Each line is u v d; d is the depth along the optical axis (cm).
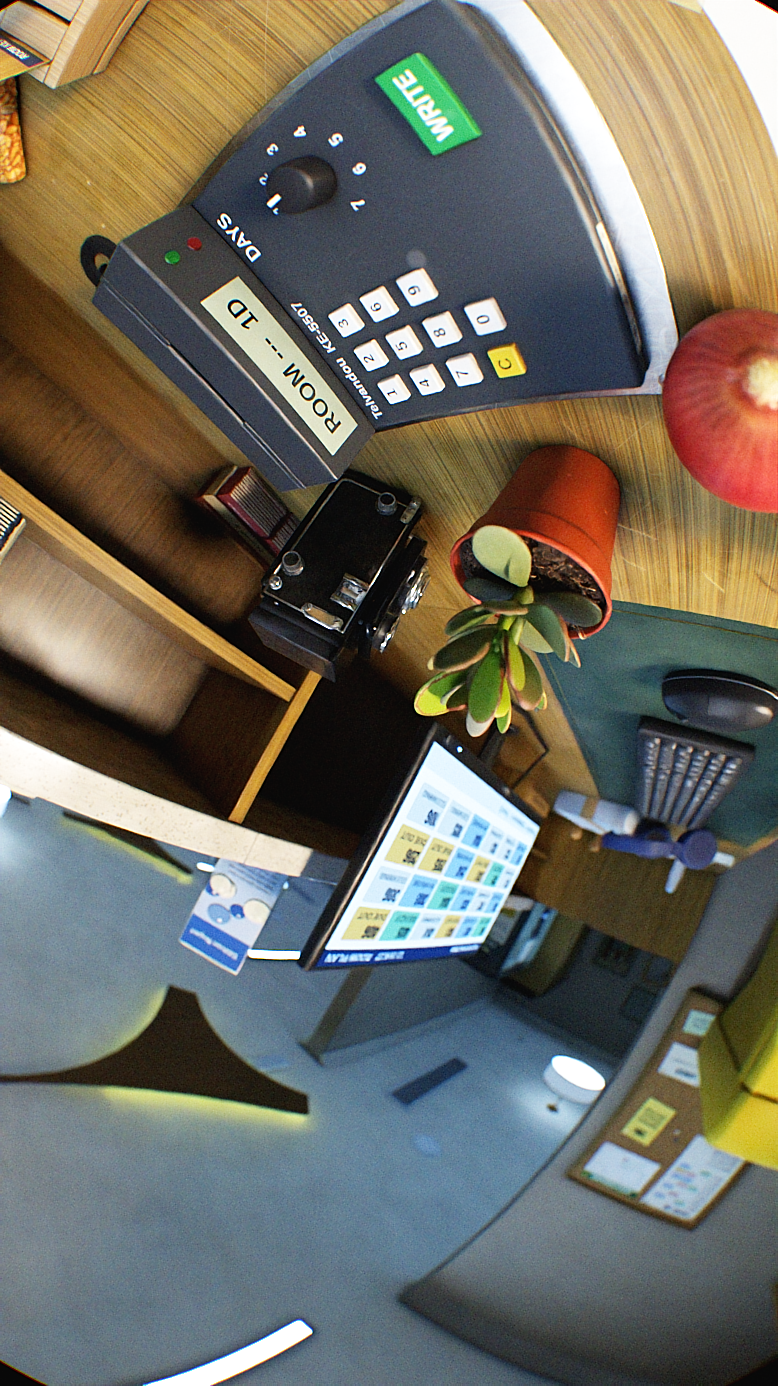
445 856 58.0
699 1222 41.3
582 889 124.1
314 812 80.1
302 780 76.3
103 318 22.5
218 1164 111.9
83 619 44.6
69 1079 108.0
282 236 12.0
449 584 40.1
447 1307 50.3
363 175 8.6
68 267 17.3
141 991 211.6
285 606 28.0
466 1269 62.2
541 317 11.9
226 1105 154.5
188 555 52.8
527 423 19.8
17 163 7.0
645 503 20.2
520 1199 76.1
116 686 49.5
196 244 11.7
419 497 30.3
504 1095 261.8
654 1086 80.6
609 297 9.9
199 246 11.9
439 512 30.9
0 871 220.5
